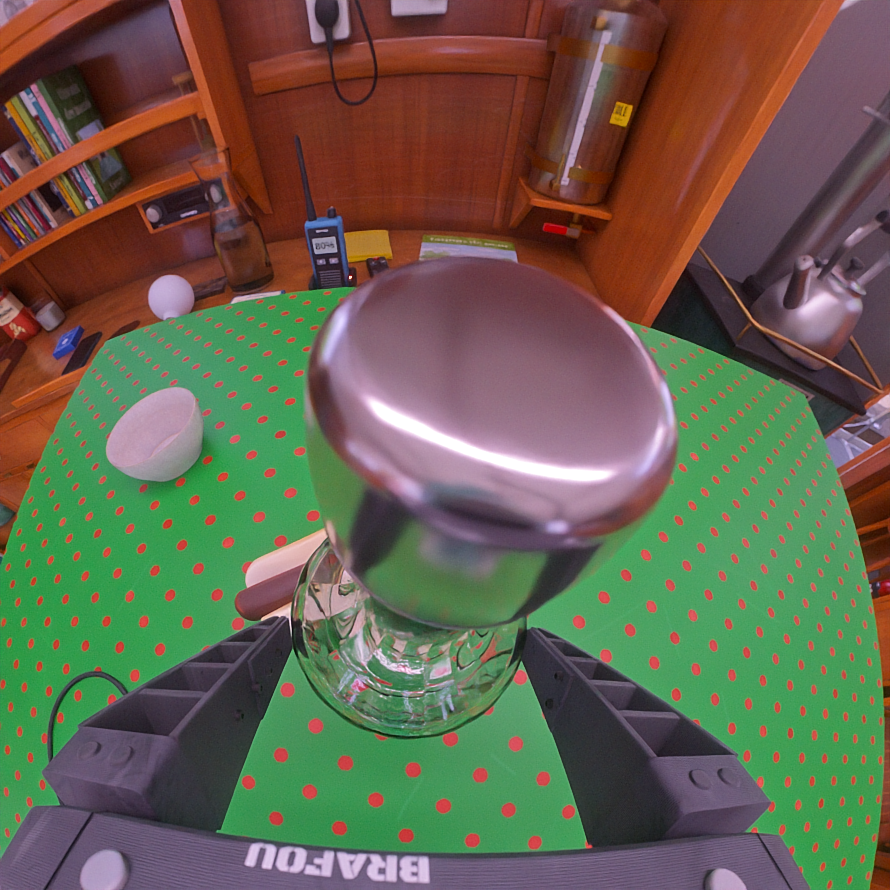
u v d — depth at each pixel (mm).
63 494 299
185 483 281
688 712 228
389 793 242
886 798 885
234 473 277
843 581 218
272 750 251
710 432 247
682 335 375
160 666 265
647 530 244
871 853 186
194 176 263
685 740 61
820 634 218
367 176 342
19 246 295
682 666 232
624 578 242
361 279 436
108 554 281
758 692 222
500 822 234
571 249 421
